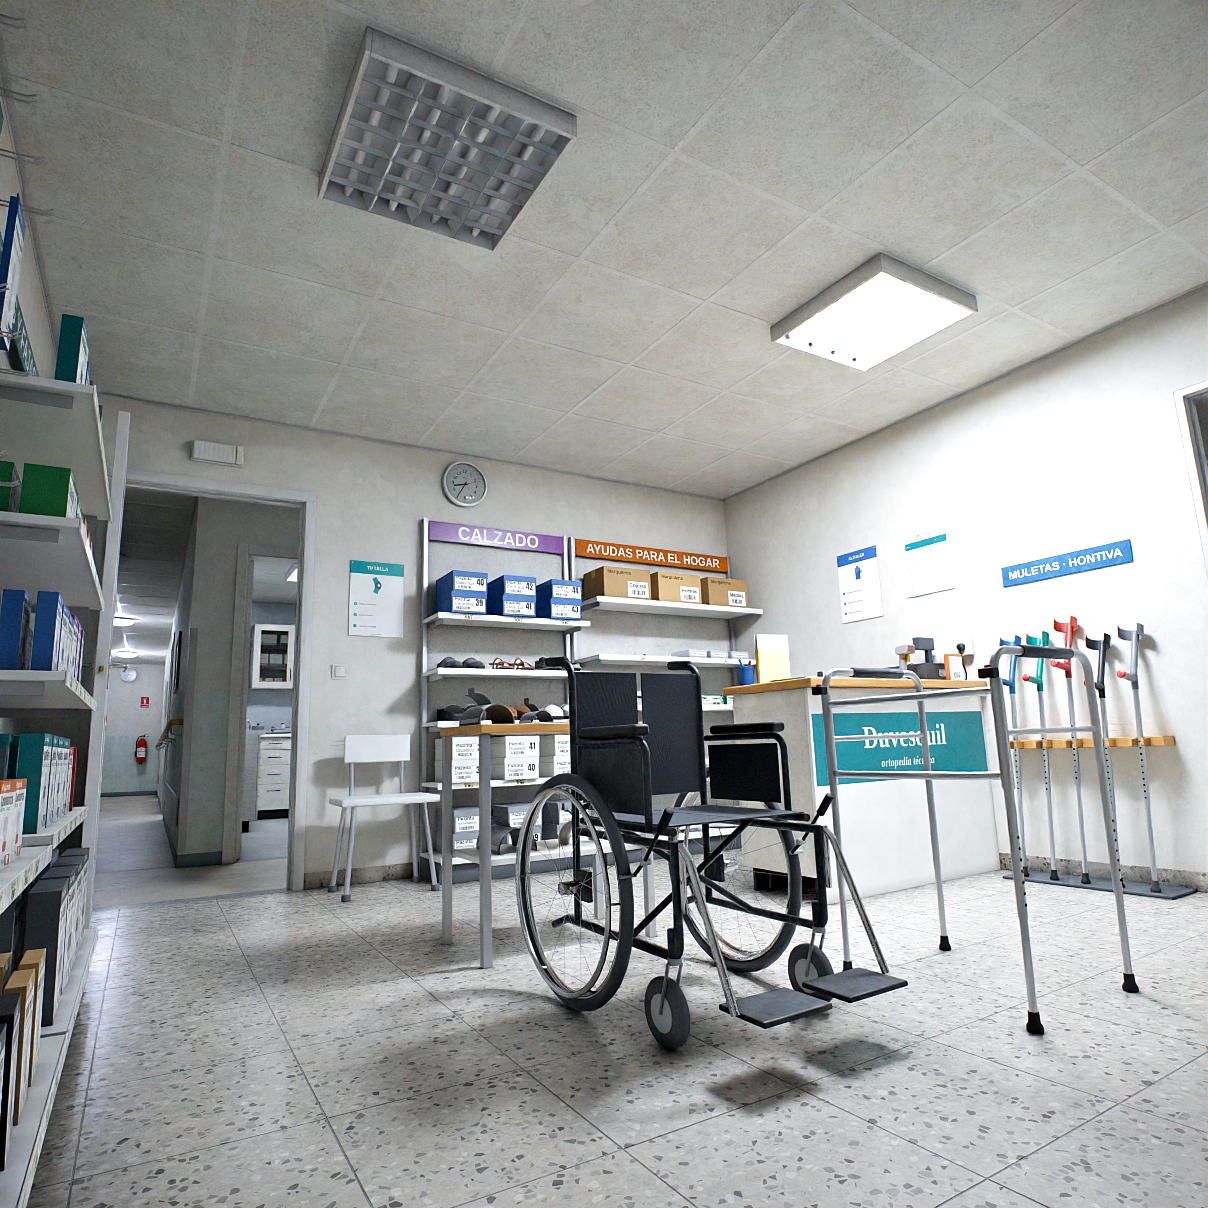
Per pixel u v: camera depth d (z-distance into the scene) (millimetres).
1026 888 3193
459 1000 2037
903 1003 1888
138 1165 1226
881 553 4414
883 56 1989
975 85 2083
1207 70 2036
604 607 4826
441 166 2240
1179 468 3116
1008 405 3790
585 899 2005
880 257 2816
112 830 7171
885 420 4349
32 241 2551
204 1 1770
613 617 4984
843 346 3424
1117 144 2305
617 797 1923
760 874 3423
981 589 3858
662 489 5405
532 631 4663
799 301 3131
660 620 5175
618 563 5078
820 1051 1618
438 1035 1787
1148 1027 1651
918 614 4172
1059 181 2463
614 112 2151
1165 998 1822
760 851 3391
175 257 2704
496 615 4237
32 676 1572
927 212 2607
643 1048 1673
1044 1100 1349
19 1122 1109
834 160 2358
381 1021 1891
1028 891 3132
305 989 2165
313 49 1913
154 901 3551
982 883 3344
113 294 2902
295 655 3994
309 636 3992
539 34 1899
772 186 2466
